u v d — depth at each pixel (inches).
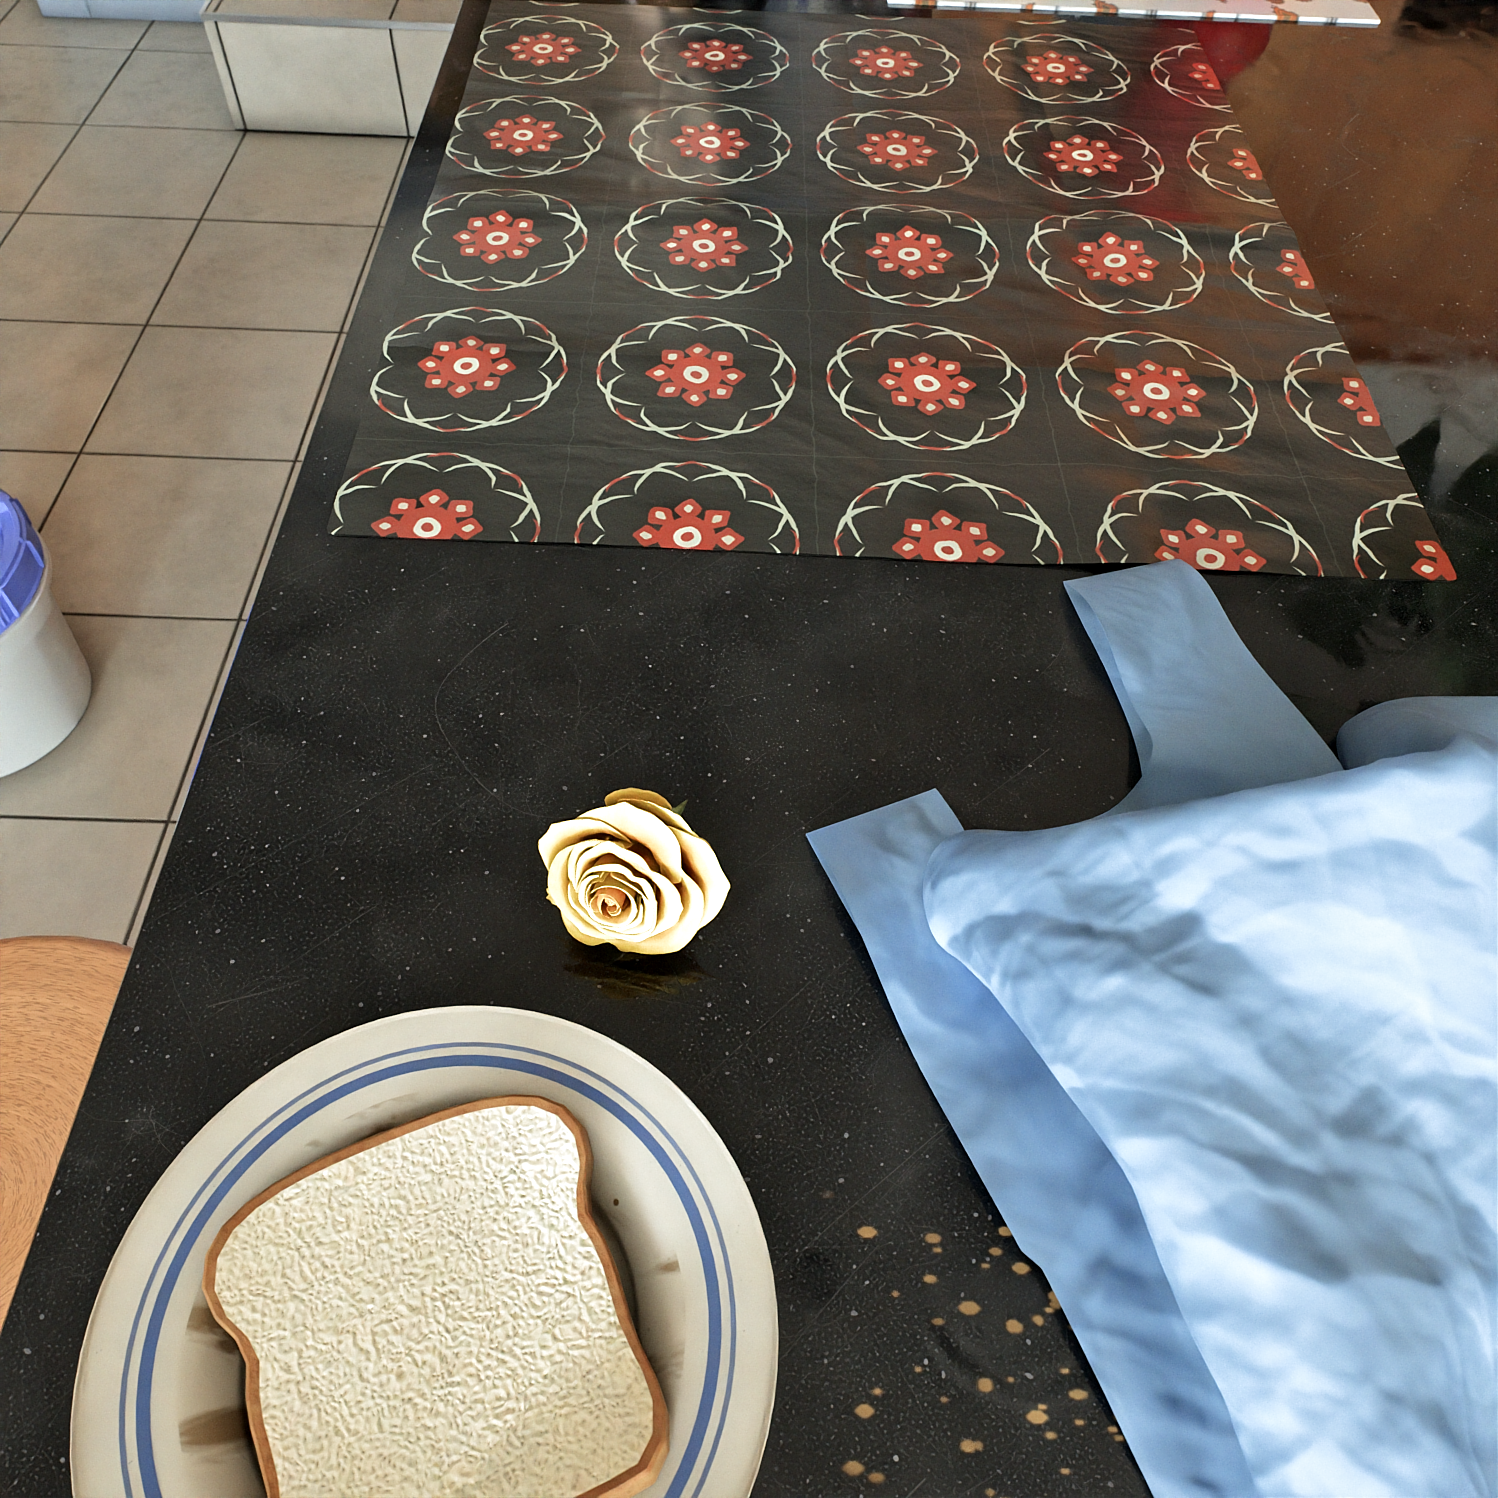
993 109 30.87
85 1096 15.04
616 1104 14.52
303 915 16.64
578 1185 13.79
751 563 20.99
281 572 20.50
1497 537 22.02
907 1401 13.32
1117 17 34.60
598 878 15.39
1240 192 28.95
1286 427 23.67
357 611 20.03
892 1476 12.89
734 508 21.77
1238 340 25.34
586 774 18.21
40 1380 13.16
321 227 90.85
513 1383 12.66
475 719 18.76
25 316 83.12
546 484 21.96
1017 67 32.30
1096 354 24.79
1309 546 21.66
